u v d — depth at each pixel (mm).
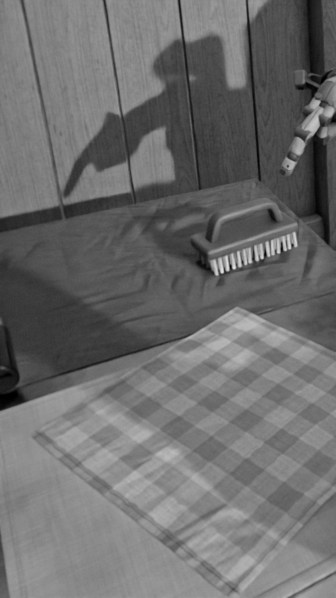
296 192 1845
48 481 609
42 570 529
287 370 742
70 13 1443
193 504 581
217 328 816
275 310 854
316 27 1675
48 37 1439
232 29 1615
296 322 829
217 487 597
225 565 528
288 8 1664
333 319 833
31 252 1004
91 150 1556
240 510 574
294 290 892
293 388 713
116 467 620
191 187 1700
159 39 1546
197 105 1636
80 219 1102
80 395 712
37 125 1485
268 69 1692
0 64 1413
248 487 596
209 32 1592
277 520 564
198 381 726
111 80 1526
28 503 588
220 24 1598
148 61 1551
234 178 1745
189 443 645
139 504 582
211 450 636
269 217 1000
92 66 1498
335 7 1642
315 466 616
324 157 1783
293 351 774
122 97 1551
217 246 923
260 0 1625
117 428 665
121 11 1489
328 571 522
